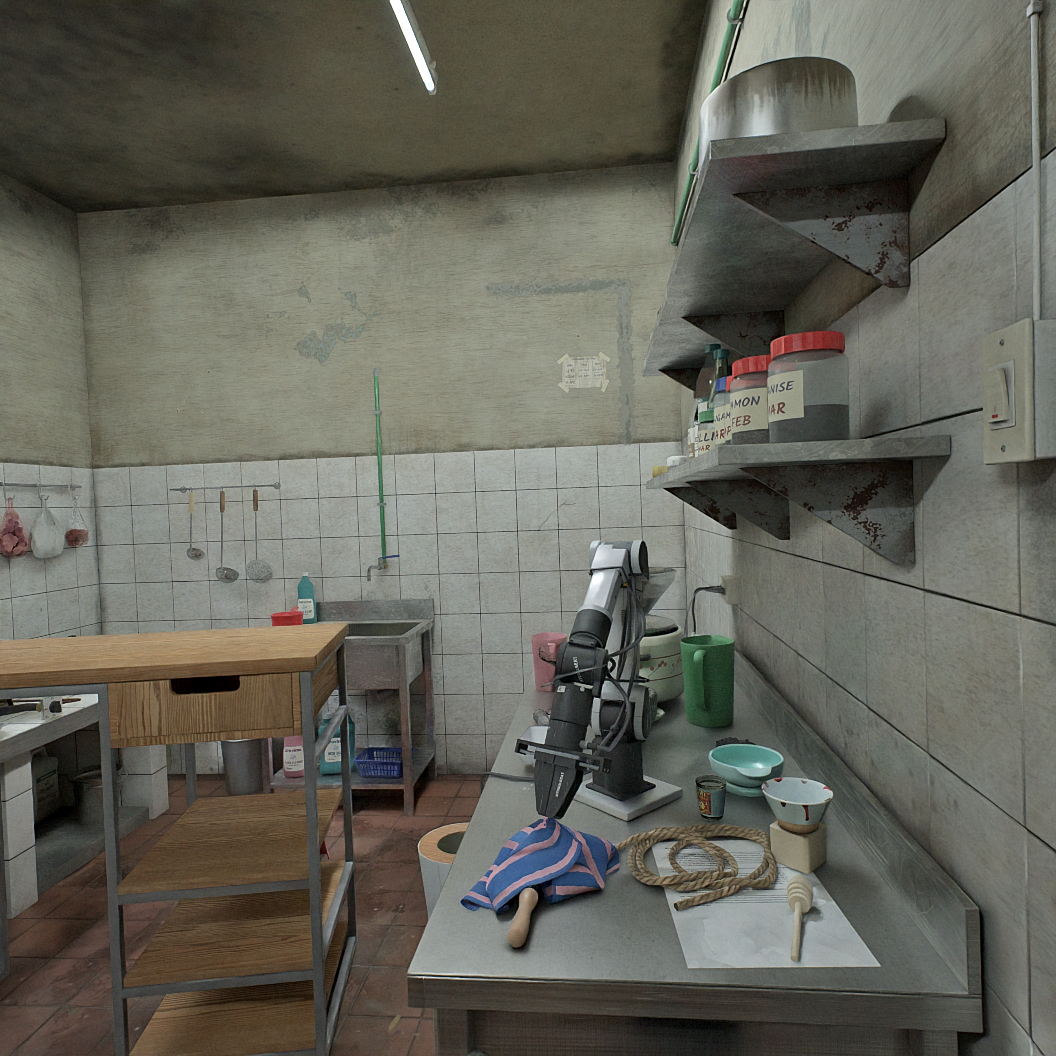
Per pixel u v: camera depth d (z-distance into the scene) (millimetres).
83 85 2611
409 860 2709
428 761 3393
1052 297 607
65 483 3529
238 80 2611
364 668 3126
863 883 960
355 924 2196
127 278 3662
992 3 685
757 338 1463
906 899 890
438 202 3476
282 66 2538
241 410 3621
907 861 882
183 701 1668
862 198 876
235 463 3634
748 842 1083
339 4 2242
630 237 3383
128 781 3182
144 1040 1746
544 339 3443
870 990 755
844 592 1155
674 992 777
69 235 3620
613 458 3427
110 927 1671
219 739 1679
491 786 1336
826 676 1269
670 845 1082
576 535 3459
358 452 3562
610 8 2305
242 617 3658
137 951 2215
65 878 2687
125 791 3185
